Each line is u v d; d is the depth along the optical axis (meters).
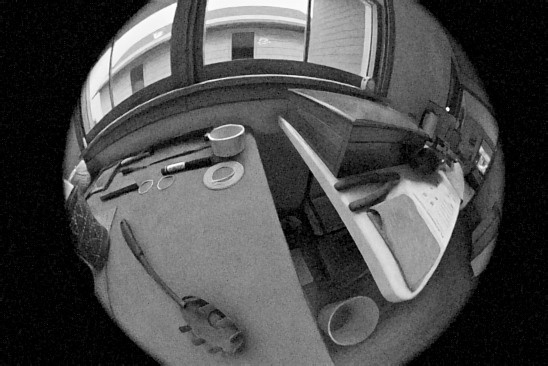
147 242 0.134
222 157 0.308
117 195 0.179
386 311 0.428
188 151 0.314
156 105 0.301
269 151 0.612
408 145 0.240
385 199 0.196
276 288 0.128
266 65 0.390
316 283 0.661
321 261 0.768
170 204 0.197
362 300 0.399
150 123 0.337
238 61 0.352
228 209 0.206
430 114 0.507
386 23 0.224
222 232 0.176
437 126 0.568
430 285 0.421
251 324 0.091
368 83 0.454
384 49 0.351
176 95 0.295
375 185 0.220
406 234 0.136
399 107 0.623
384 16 0.191
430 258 0.097
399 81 0.489
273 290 0.126
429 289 0.398
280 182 0.762
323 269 0.727
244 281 0.131
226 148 0.290
